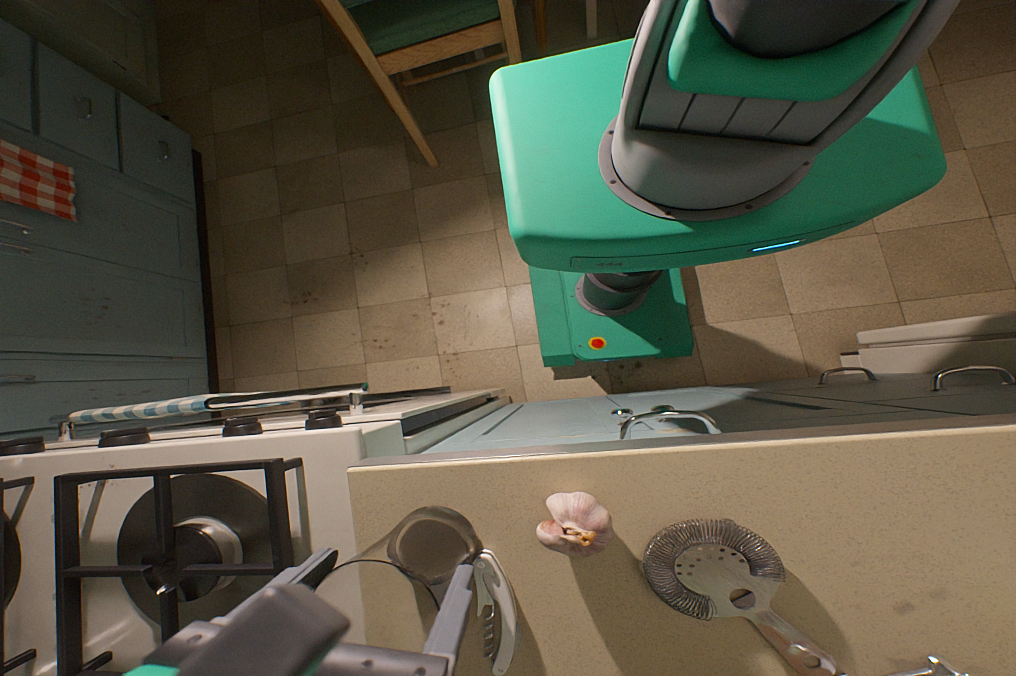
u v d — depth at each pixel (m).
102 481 0.380
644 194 0.297
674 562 0.241
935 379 0.519
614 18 1.262
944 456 0.232
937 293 1.017
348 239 1.365
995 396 0.432
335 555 0.218
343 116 1.421
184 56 1.597
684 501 0.256
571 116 0.325
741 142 0.234
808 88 0.184
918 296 1.024
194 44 1.594
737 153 0.237
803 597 0.238
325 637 0.077
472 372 1.231
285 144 1.457
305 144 1.440
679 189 0.270
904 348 0.824
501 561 0.274
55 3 1.253
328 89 1.446
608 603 0.259
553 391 1.178
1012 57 1.039
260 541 0.341
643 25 0.194
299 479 0.341
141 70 1.493
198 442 0.365
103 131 1.109
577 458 0.272
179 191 1.310
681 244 0.308
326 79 1.452
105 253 1.052
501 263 1.250
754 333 1.089
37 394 0.868
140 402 1.070
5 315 0.843
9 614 0.385
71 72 1.058
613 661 0.255
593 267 0.370
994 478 0.227
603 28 1.266
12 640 0.381
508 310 1.230
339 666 0.124
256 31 1.539
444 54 0.917
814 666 0.234
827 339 1.054
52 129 0.989
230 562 0.336
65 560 0.339
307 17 1.498
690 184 0.261
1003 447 0.227
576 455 0.273
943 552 0.228
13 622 0.383
